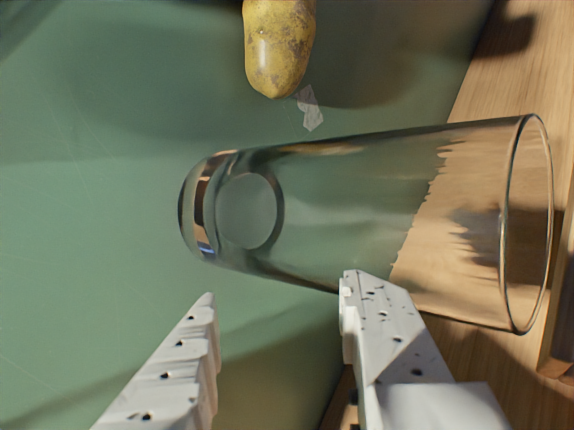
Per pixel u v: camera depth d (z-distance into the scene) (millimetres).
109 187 167
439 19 407
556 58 402
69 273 156
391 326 87
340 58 283
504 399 234
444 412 53
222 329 215
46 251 150
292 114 248
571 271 154
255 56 198
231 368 221
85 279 161
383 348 79
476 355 259
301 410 268
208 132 203
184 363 80
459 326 277
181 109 191
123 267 173
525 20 475
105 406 169
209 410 86
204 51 199
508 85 414
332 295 288
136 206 176
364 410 69
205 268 205
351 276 110
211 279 208
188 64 192
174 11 185
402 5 348
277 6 192
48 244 150
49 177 150
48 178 149
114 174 168
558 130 342
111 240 168
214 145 206
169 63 185
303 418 270
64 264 155
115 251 170
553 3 467
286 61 198
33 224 146
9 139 139
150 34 177
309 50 210
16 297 143
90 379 164
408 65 360
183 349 84
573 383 146
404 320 89
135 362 179
